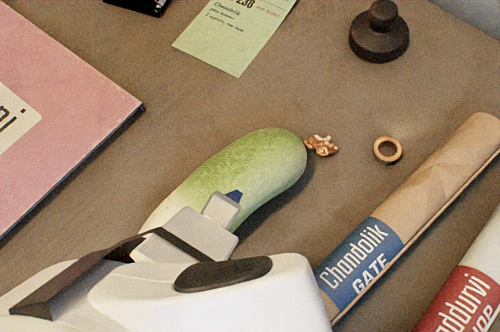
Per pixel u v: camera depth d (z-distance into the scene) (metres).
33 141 0.589
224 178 0.484
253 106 0.615
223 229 0.280
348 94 0.615
